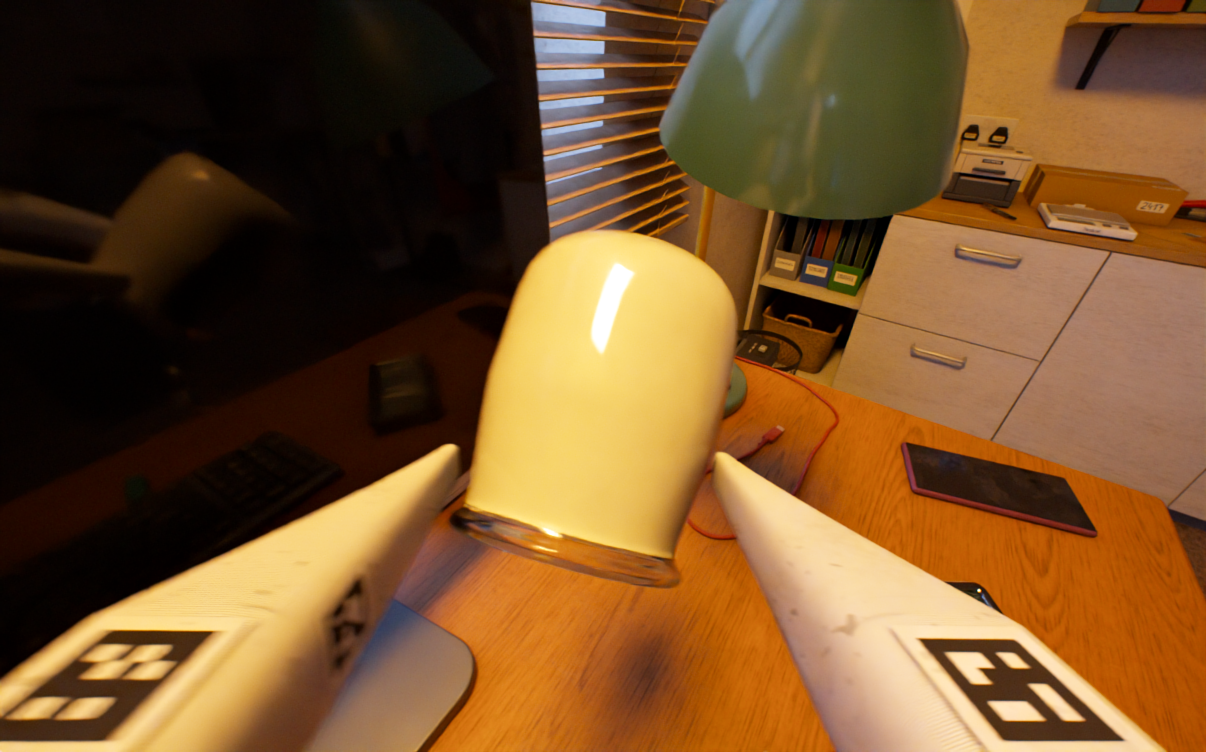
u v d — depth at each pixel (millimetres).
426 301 248
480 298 279
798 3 166
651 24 756
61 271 138
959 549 410
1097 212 1249
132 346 156
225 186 164
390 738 276
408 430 262
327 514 84
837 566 75
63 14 125
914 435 532
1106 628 357
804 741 292
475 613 349
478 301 279
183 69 147
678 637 340
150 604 59
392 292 230
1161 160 1376
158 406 166
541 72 751
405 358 247
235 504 197
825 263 1636
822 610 70
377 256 218
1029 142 1508
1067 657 339
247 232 173
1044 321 1300
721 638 341
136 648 52
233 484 194
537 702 304
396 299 233
